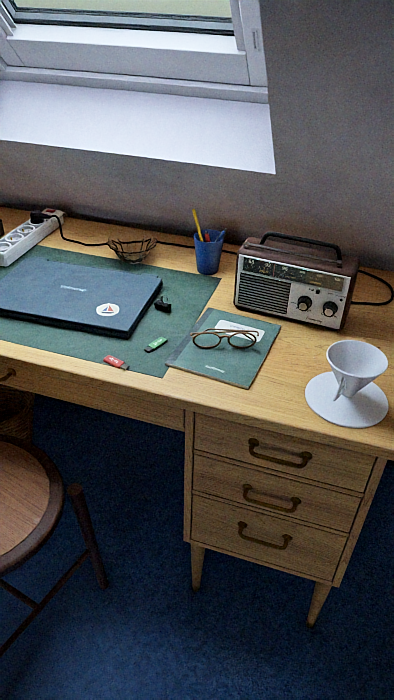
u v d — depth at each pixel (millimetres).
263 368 1019
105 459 1795
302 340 1096
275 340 1094
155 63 1103
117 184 1336
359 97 802
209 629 1348
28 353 1038
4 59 1216
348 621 1372
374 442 871
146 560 1500
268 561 1199
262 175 1110
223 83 1116
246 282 1131
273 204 1228
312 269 1057
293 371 1014
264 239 1116
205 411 945
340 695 1229
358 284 1290
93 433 1889
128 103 1197
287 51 747
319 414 915
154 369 1006
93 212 1571
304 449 957
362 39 691
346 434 884
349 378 870
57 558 1496
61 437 1870
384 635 1343
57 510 1095
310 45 725
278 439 963
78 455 1805
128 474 1746
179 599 1410
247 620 1369
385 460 911
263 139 1112
